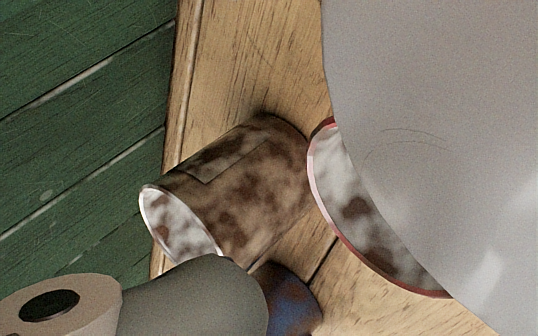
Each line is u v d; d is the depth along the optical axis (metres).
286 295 0.541
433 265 0.124
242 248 0.403
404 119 0.108
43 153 0.445
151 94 0.499
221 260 0.130
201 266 0.127
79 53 0.399
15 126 0.402
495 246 0.109
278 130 0.433
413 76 0.101
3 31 0.339
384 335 0.510
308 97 0.412
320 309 0.558
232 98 0.473
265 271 0.559
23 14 0.341
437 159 0.107
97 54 0.413
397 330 0.493
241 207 0.402
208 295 0.123
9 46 0.350
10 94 0.378
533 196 0.097
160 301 0.121
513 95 0.090
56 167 0.470
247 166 0.414
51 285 0.128
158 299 0.121
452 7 0.089
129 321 0.118
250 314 0.125
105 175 0.532
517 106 0.091
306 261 0.530
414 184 0.115
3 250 0.494
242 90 0.458
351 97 0.114
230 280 0.126
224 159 0.414
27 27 0.350
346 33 0.106
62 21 0.367
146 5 0.415
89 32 0.392
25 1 0.336
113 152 0.518
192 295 0.122
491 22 0.086
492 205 0.104
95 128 0.473
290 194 0.424
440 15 0.091
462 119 0.099
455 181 0.107
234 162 0.413
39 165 0.452
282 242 0.540
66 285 0.127
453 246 0.117
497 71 0.090
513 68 0.088
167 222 0.454
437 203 0.113
